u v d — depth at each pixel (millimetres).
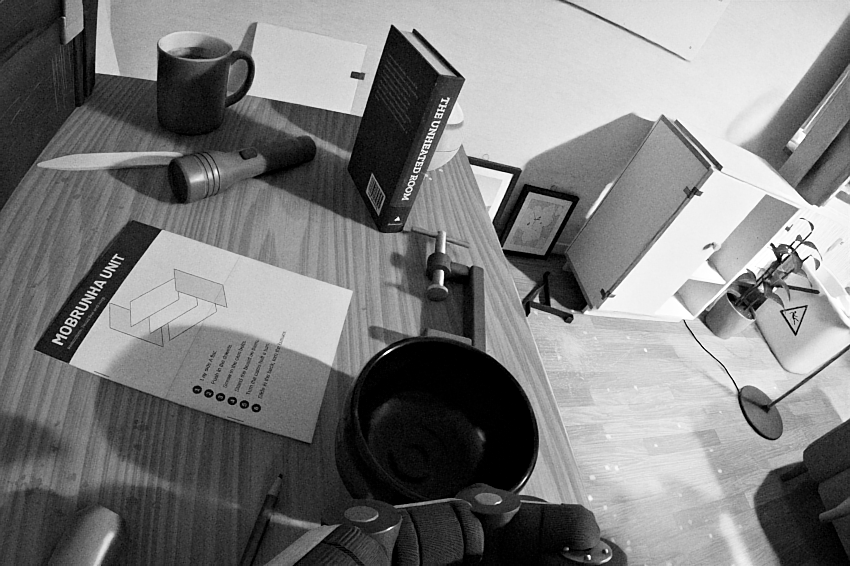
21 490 205
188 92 436
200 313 336
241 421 293
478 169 1550
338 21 1124
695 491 1334
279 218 441
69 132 412
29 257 305
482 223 556
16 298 279
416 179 440
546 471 353
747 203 1360
